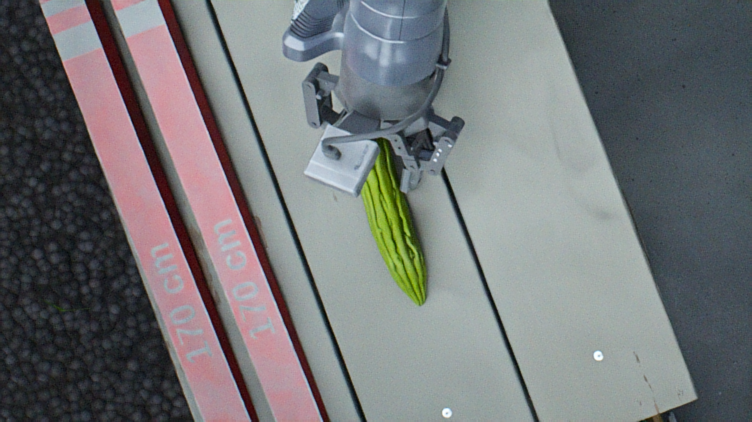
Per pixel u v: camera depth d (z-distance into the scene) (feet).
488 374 3.110
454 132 2.811
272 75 3.141
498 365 3.111
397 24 2.455
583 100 3.140
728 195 5.507
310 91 2.840
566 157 3.133
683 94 5.524
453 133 2.807
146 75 3.051
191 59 3.142
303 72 3.141
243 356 3.111
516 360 3.176
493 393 3.108
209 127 3.072
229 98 3.138
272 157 3.132
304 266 3.125
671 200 5.505
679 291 5.490
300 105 3.138
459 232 3.125
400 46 2.511
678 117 5.519
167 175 3.130
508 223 3.126
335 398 3.107
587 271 3.121
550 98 3.139
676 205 5.504
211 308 3.088
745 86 5.527
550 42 3.145
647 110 5.521
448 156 3.133
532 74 3.142
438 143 2.821
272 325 3.069
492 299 3.166
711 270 5.494
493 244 3.124
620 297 3.119
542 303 3.118
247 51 3.143
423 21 2.478
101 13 3.107
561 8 5.541
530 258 3.122
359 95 2.651
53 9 3.046
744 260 5.496
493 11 3.148
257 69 3.141
